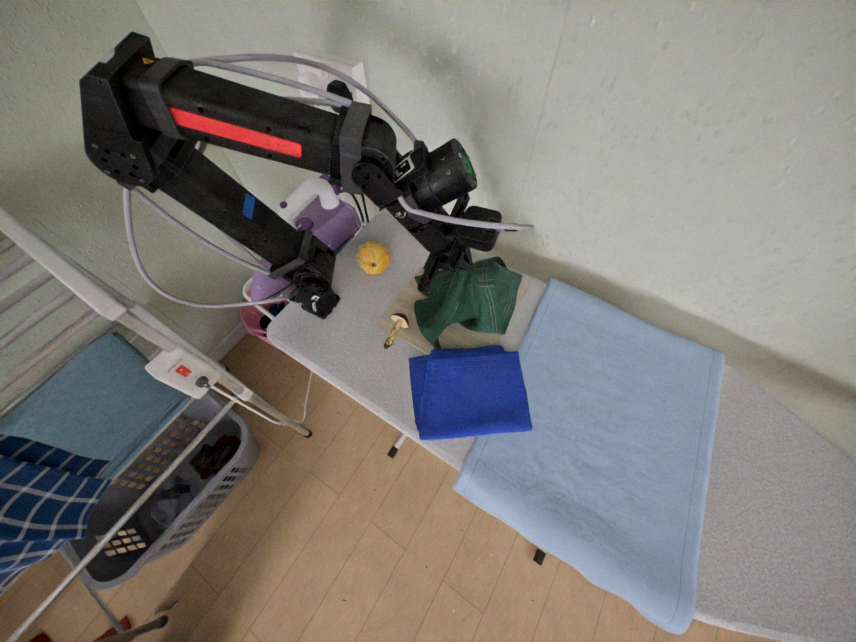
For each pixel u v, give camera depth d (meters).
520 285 0.644
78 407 0.884
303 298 0.565
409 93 0.601
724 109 0.388
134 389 0.897
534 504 0.452
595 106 0.456
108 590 1.142
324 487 1.273
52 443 0.838
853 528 0.427
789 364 0.580
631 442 0.491
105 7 0.800
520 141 0.552
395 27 0.528
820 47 0.319
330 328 0.621
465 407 0.523
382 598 1.093
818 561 0.411
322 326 0.624
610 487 0.462
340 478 1.286
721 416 0.505
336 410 1.424
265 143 0.346
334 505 1.240
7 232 0.629
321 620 1.073
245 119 0.325
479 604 1.073
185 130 0.333
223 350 1.565
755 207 0.440
